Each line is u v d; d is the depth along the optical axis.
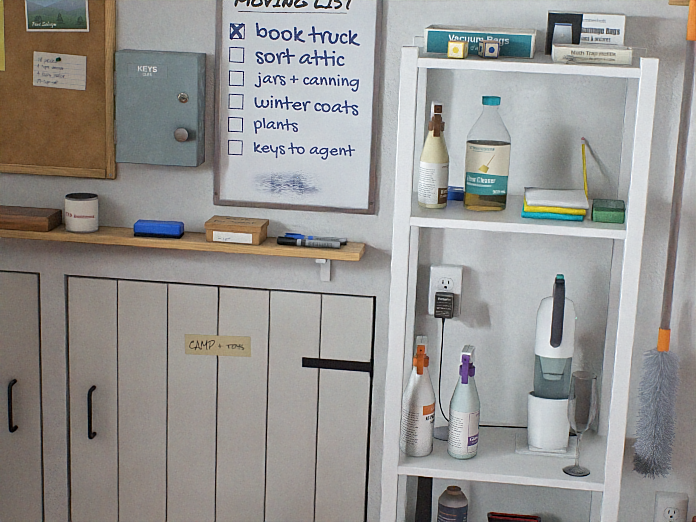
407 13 2.922
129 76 2.959
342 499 3.212
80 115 3.061
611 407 2.725
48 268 3.170
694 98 2.883
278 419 3.186
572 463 2.867
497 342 3.067
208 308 3.145
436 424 3.068
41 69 3.047
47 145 3.088
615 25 2.750
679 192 2.856
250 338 3.148
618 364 2.702
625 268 2.655
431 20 2.919
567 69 2.581
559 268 3.008
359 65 2.954
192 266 3.122
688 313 2.994
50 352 3.219
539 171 2.964
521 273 3.023
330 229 3.057
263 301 3.123
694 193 2.930
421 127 2.928
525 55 2.684
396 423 2.794
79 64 3.033
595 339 3.035
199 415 3.211
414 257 2.998
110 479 3.281
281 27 2.957
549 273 3.014
